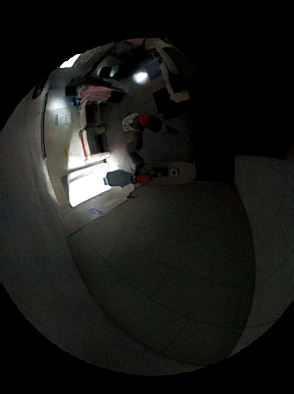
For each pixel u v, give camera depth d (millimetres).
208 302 249
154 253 582
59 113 1438
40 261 146
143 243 680
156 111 1700
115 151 3147
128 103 1877
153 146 2271
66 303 117
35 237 191
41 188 596
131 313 265
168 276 425
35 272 91
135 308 289
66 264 368
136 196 1633
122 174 2115
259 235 346
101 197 2196
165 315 246
